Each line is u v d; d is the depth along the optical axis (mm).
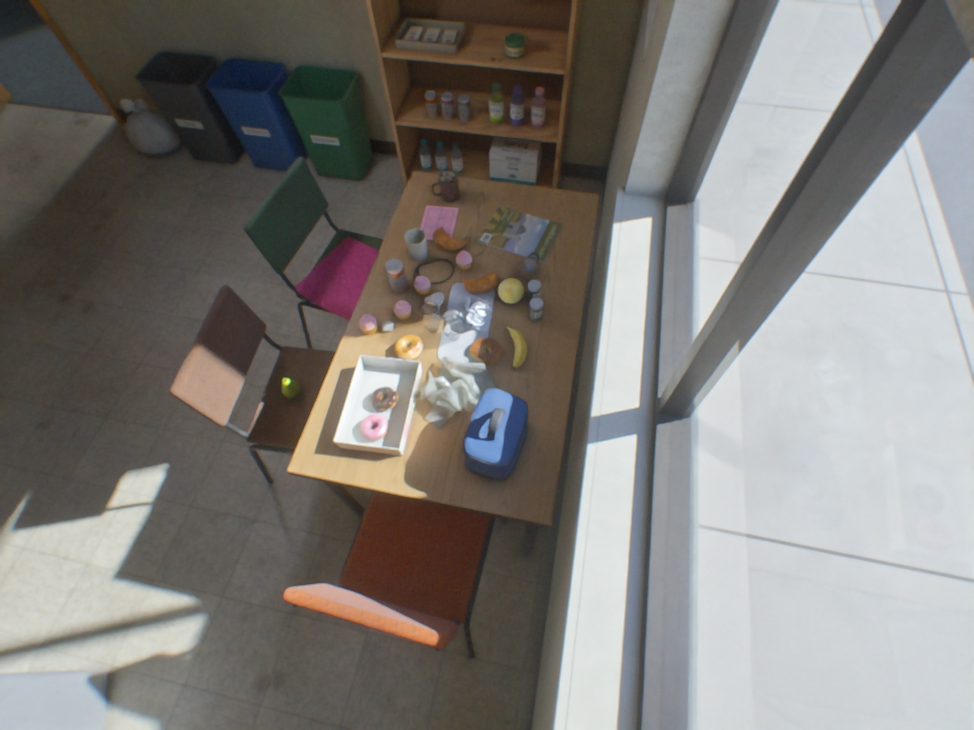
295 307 2750
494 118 2668
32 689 1583
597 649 990
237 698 1862
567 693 955
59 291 2843
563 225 2002
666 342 1299
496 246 1948
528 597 2009
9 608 2032
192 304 2776
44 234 3067
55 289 2851
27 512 2224
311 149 3083
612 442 1201
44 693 1619
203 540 2147
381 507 1739
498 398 1460
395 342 1745
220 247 2982
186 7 2789
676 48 1228
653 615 989
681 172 1467
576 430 1974
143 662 1927
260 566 2090
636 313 1385
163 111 3059
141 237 3037
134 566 2101
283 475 2281
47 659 1939
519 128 2685
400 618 1263
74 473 2308
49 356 2628
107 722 1835
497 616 1978
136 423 2426
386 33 2453
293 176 2052
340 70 2885
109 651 1948
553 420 1587
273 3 2673
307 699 1856
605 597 1035
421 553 1661
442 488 1487
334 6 2621
